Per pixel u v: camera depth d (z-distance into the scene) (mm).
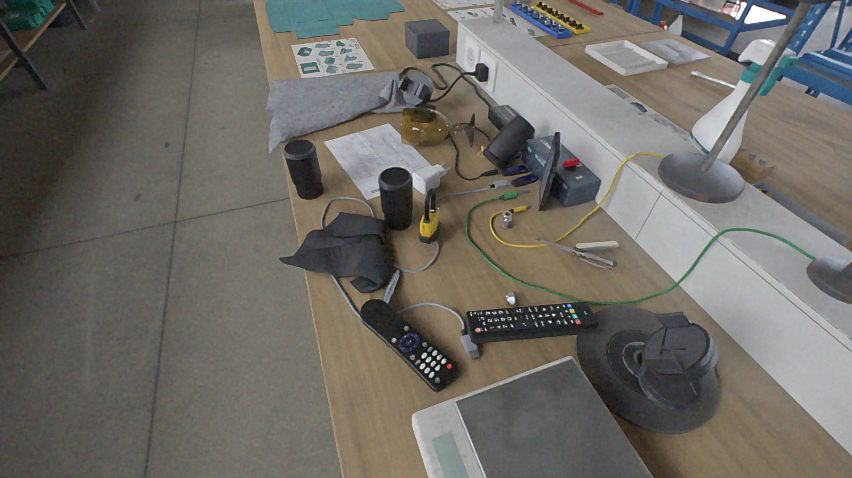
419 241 697
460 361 540
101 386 1323
